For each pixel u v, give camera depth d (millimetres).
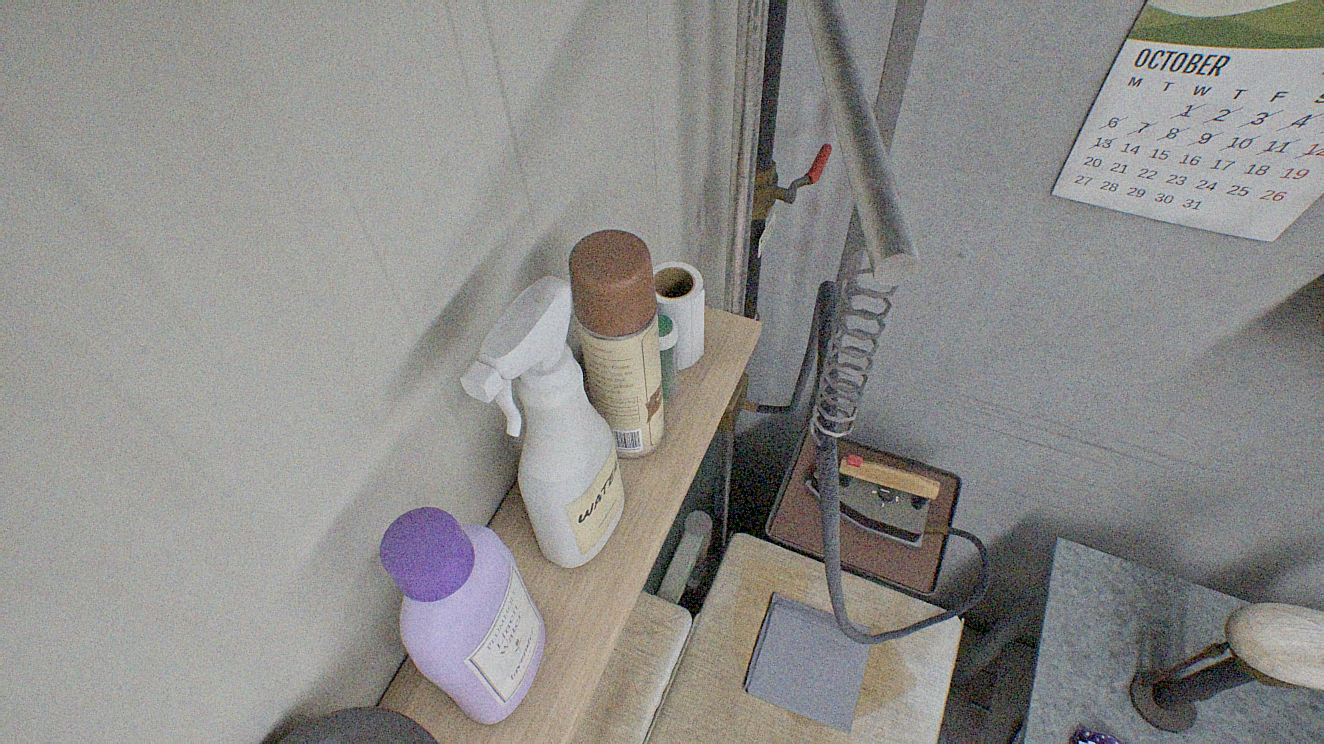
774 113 845
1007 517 1664
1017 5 880
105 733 372
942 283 1237
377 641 577
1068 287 1146
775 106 838
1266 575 1471
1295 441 1202
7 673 322
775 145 1162
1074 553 1414
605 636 628
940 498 1375
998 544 1760
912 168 1098
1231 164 919
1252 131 886
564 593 650
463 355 561
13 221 268
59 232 279
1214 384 1175
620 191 737
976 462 1560
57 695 343
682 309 708
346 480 479
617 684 1021
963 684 2014
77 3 268
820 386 393
